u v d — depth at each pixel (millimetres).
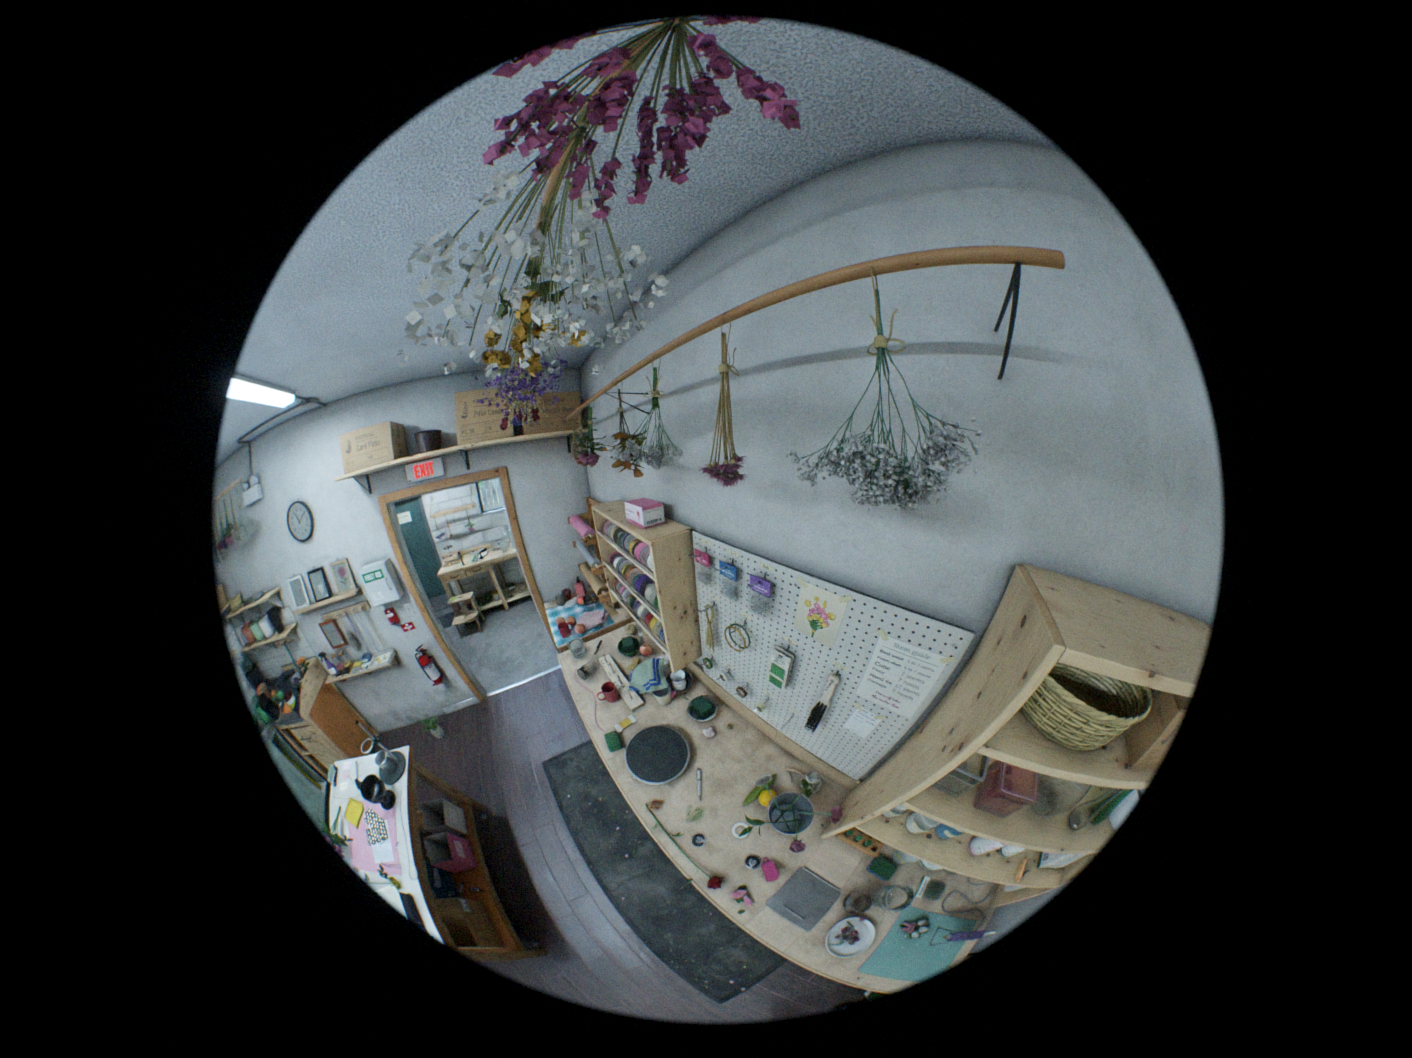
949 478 343
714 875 344
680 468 952
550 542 1923
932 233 189
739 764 793
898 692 442
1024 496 241
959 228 147
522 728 1391
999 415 247
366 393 598
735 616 853
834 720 604
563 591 1961
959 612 356
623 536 1180
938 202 139
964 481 322
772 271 459
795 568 662
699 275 626
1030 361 174
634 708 1052
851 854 347
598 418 1563
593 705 1052
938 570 385
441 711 1174
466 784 725
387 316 289
